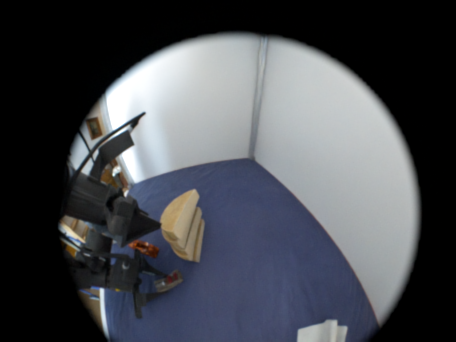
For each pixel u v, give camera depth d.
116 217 0.059
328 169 0.304
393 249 0.115
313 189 0.395
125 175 0.430
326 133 0.252
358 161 0.192
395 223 0.113
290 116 0.349
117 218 0.060
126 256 0.091
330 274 0.260
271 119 0.455
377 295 0.134
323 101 0.193
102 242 0.104
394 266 0.101
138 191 0.466
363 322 0.113
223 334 0.163
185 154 0.572
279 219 0.401
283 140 0.450
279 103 0.358
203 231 0.347
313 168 0.363
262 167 0.676
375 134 0.107
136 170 0.474
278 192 0.510
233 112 0.487
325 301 0.206
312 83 0.176
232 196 0.467
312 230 0.375
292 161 0.452
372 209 0.185
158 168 0.547
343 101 0.136
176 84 0.255
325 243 0.338
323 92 0.170
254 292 0.239
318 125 0.264
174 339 0.132
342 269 0.266
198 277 0.253
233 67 0.266
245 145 0.687
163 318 0.163
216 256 0.298
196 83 0.291
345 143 0.208
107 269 0.108
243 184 0.530
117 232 0.061
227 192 0.482
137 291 0.143
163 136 0.433
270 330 0.172
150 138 0.401
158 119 0.352
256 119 0.544
